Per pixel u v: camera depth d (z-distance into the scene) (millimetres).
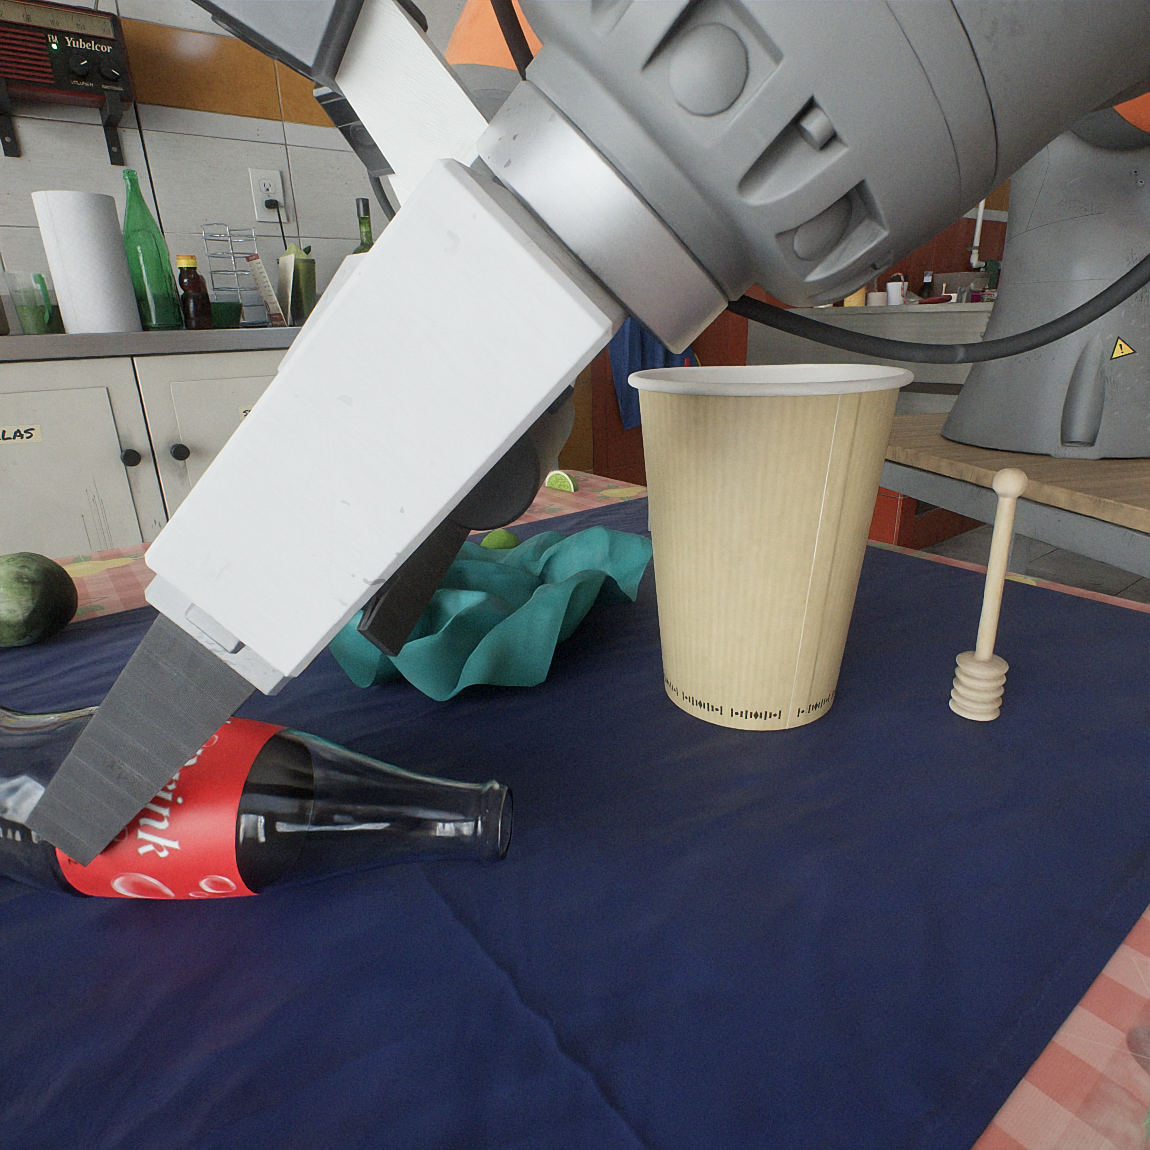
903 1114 166
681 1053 181
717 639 306
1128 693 341
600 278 136
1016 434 713
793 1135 162
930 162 118
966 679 318
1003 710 329
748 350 2304
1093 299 184
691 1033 186
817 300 147
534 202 132
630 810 270
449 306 103
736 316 2836
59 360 1275
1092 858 240
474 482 114
